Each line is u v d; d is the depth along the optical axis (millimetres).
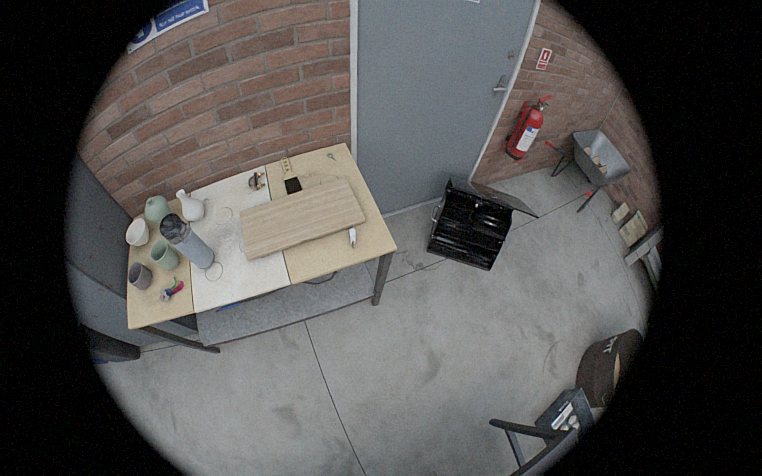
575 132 1722
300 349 1418
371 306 1562
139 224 840
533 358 1359
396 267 1692
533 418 1142
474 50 920
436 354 1413
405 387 1317
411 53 876
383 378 1345
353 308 1554
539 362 1340
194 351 1350
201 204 886
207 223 905
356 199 966
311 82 842
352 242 856
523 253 1750
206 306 747
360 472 1041
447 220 1623
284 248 839
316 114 977
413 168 1550
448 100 1159
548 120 1536
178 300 747
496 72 1063
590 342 1360
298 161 1061
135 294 738
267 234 849
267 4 529
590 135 1821
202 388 1233
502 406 1218
